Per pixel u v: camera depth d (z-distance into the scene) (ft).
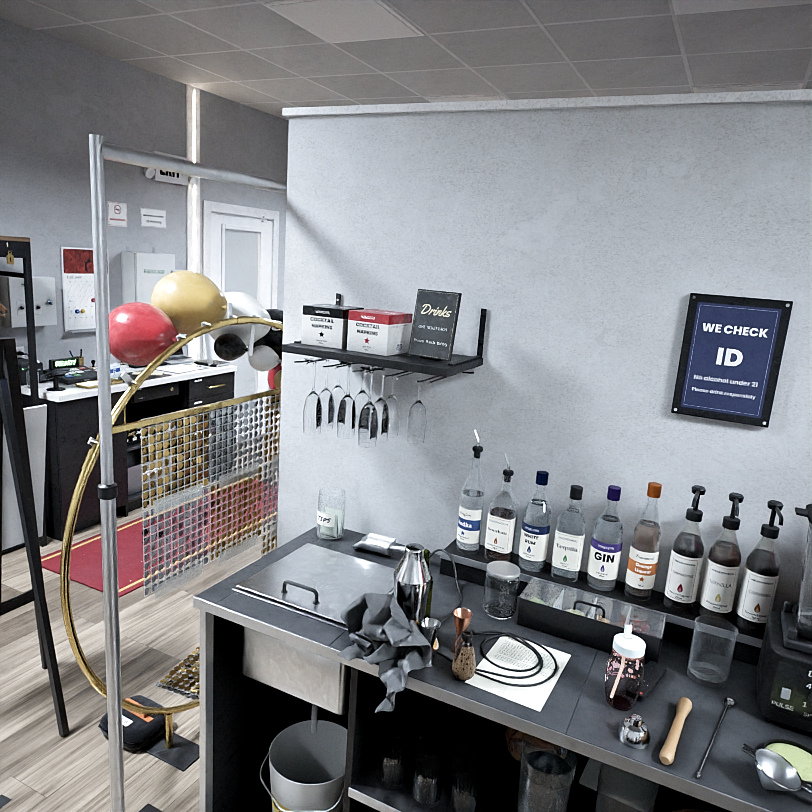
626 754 4.079
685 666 5.047
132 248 15.579
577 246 5.609
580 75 13.068
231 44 12.718
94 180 5.077
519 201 5.761
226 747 6.135
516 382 6.052
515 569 5.506
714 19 9.759
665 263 5.327
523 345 5.964
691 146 5.104
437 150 6.012
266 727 6.703
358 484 7.020
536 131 5.598
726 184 5.043
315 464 7.228
